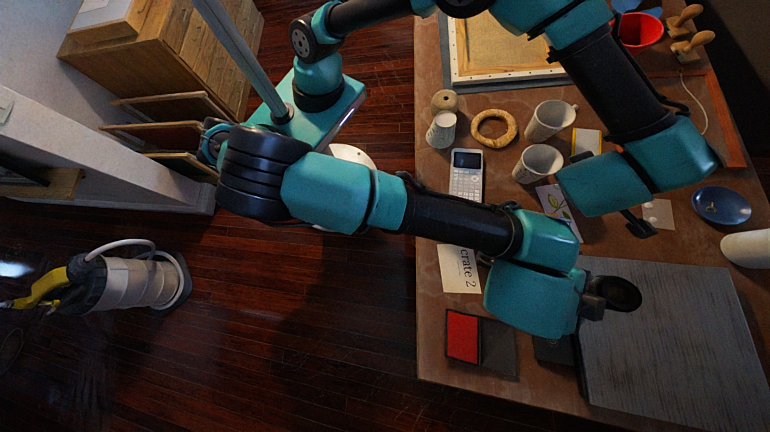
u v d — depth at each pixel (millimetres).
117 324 1865
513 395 627
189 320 1721
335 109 945
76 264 1203
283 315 1562
